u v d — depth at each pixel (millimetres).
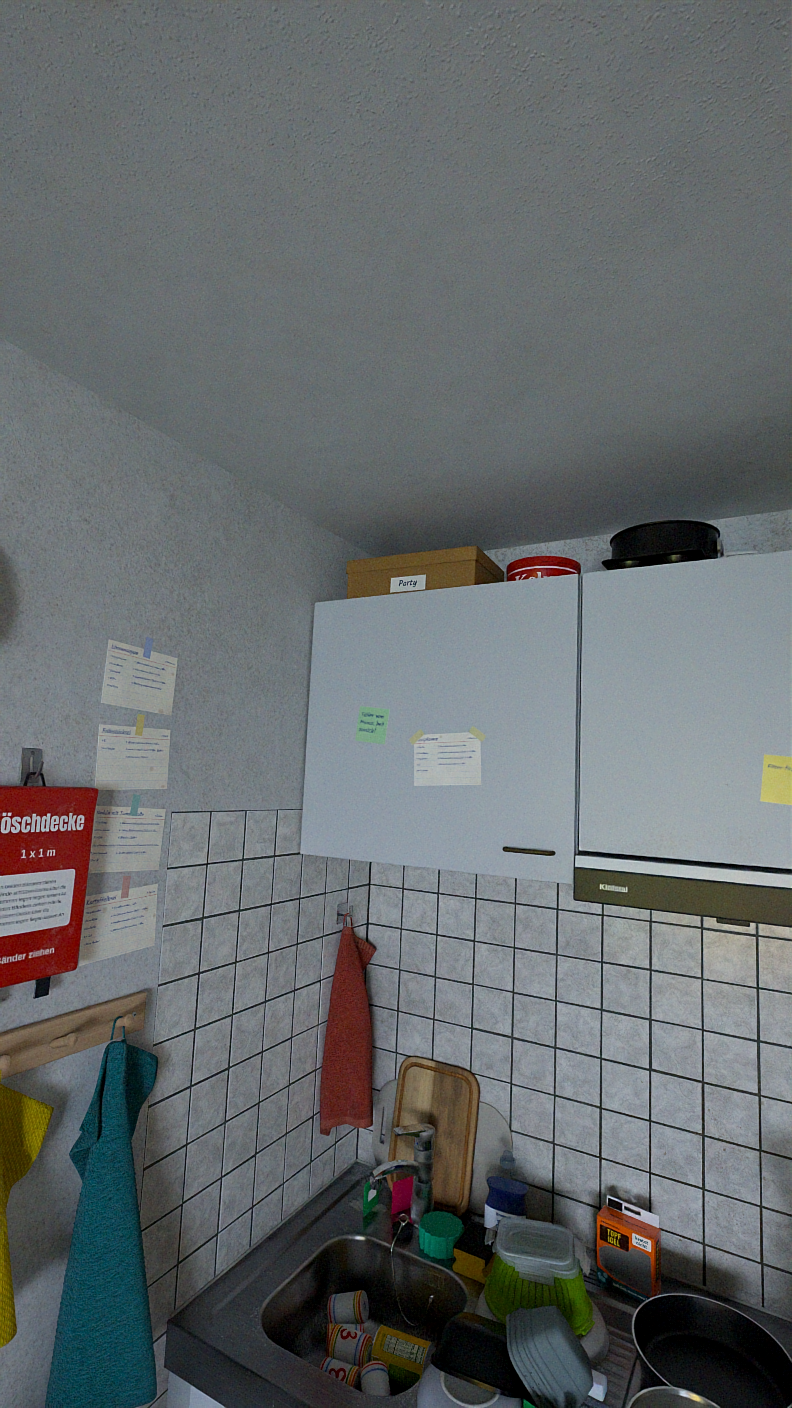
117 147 670
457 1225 1446
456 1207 1532
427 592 1465
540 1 529
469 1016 1638
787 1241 1285
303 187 706
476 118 624
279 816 1498
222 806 1346
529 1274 1221
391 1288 1413
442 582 1569
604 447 1212
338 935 1686
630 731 1226
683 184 682
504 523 1582
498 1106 1579
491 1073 1596
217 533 1347
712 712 1164
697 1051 1394
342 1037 1614
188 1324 1195
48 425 1038
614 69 577
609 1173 1448
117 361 1021
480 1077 1607
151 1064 1152
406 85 598
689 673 1189
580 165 667
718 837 1136
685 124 621
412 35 558
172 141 661
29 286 870
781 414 1083
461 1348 1071
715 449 1201
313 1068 1589
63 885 1005
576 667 1288
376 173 686
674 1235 1376
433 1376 1053
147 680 1191
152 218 754
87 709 1088
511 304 863
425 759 1419
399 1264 1415
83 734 1081
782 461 1233
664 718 1200
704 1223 1354
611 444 1200
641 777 1207
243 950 1391
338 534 1702
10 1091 949
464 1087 1600
